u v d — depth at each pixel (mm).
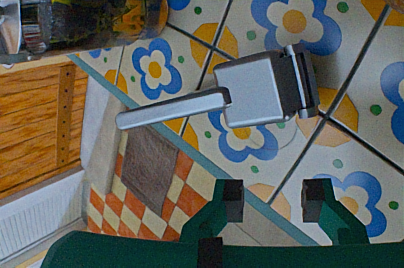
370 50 211
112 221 2301
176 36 330
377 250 92
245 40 280
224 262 101
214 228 138
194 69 329
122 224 2209
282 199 308
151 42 356
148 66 371
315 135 269
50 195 1997
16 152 1611
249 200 341
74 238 119
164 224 1855
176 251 108
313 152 271
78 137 2012
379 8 195
